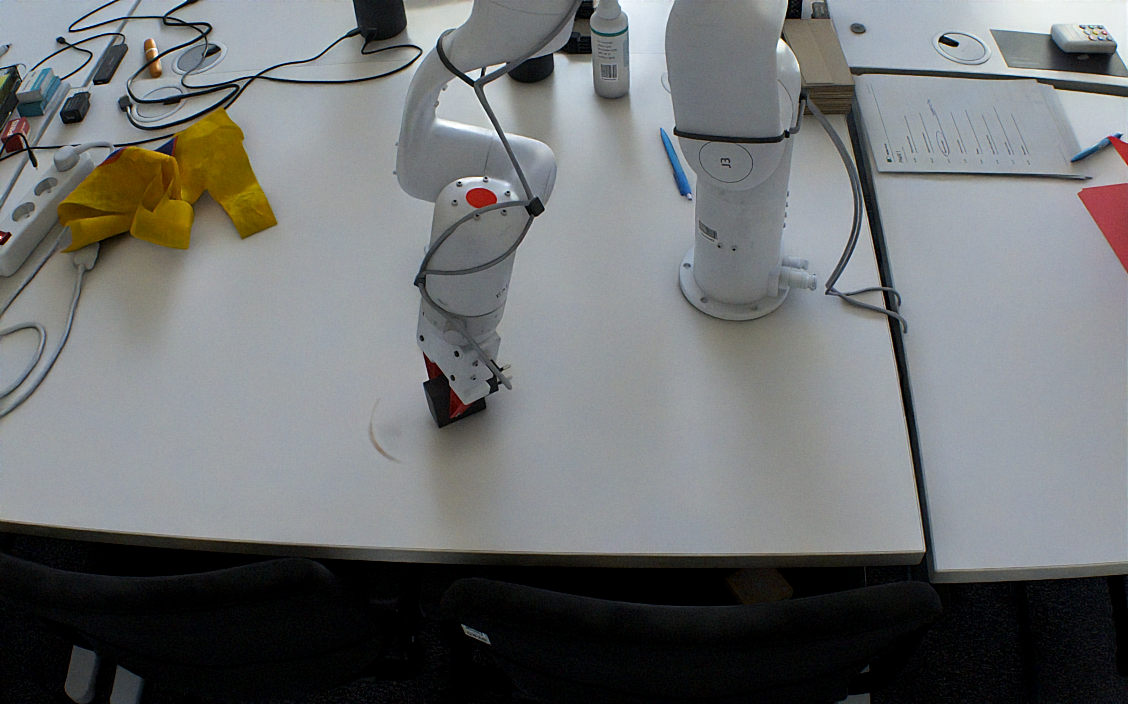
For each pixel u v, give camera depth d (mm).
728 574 1262
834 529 974
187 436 1093
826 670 1084
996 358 1122
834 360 1104
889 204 1289
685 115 893
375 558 1009
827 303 1155
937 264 1219
